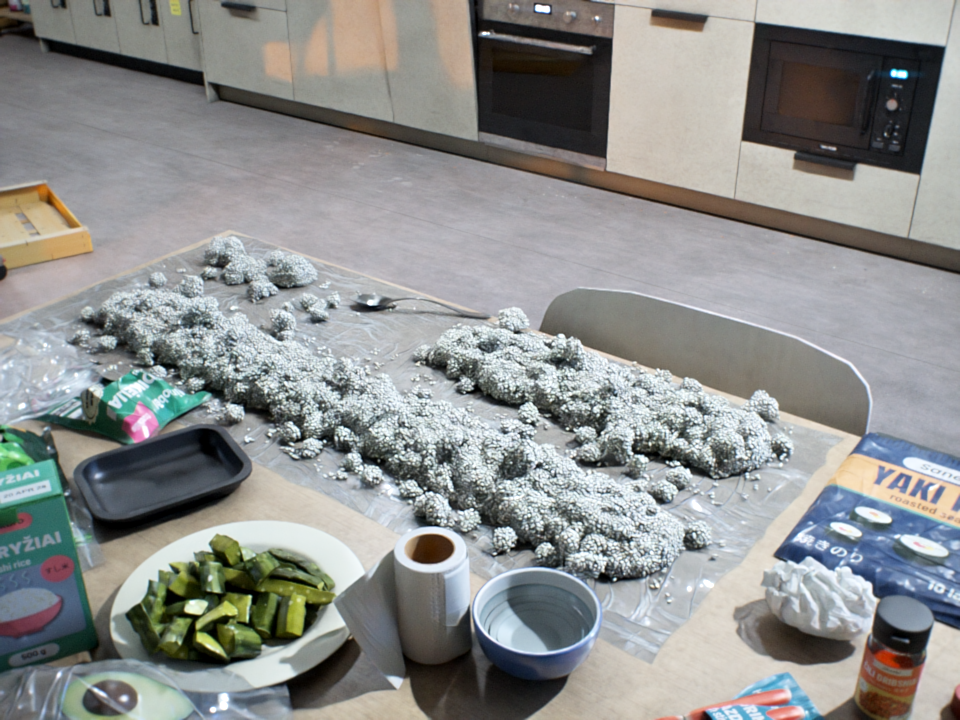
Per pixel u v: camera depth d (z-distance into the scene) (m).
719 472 1.106
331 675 0.868
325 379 1.233
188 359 1.299
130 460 1.121
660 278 3.386
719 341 1.320
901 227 3.392
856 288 3.314
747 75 3.506
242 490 1.094
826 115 3.414
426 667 0.876
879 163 3.354
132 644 0.877
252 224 3.809
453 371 1.286
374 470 1.094
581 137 3.995
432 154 4.503
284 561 0.966
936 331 3.057
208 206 3.971
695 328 1.335
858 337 3.026
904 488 1.074
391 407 1.149
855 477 1.091
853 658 0.882
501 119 4.189
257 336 1.337
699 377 1.344
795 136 3.493
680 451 1.131
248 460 1.099
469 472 1.076
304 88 4.790
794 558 0.989
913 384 2.792
